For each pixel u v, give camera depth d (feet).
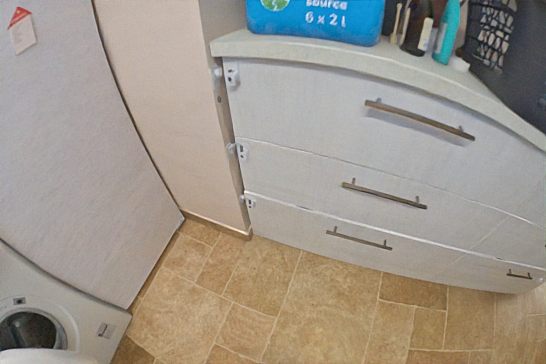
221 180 2.445
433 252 2.181
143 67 1.547
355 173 1.819
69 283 1.530
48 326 1.455
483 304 2.357
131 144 2.193
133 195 2.394
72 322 1.432
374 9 0.928
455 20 0.856
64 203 1.433
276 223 2.905
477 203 1.464
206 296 2.862
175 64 1.446
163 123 2.047
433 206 1.724
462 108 1.028
